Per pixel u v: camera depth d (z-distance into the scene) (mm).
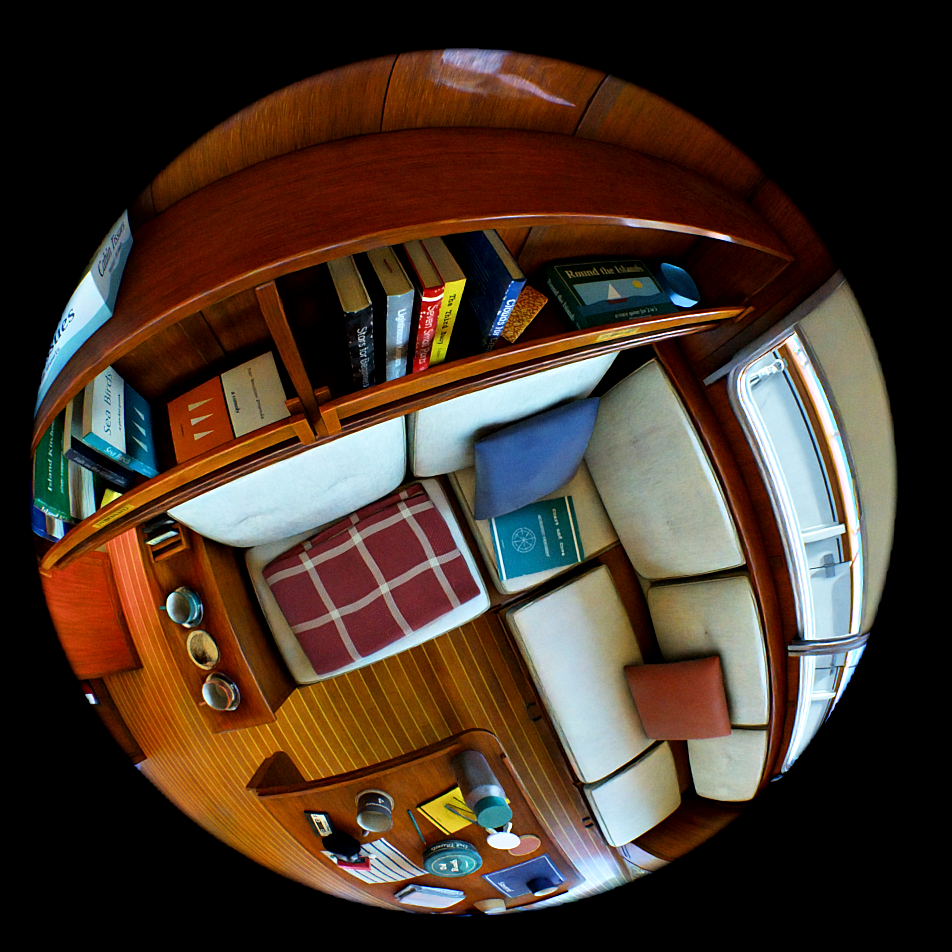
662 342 862
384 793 676
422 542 1089
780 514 715
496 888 602
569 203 250
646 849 839
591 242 560
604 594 1170
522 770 1386
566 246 555
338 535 1043
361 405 410
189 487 422
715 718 816
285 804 615
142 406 408
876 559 364
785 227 381
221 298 191
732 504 793
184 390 464
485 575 1234
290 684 988
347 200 211
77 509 311
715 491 807
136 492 322
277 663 976
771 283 522
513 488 987
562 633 1111
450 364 422
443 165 238
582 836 1306
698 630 951
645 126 275
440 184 229
